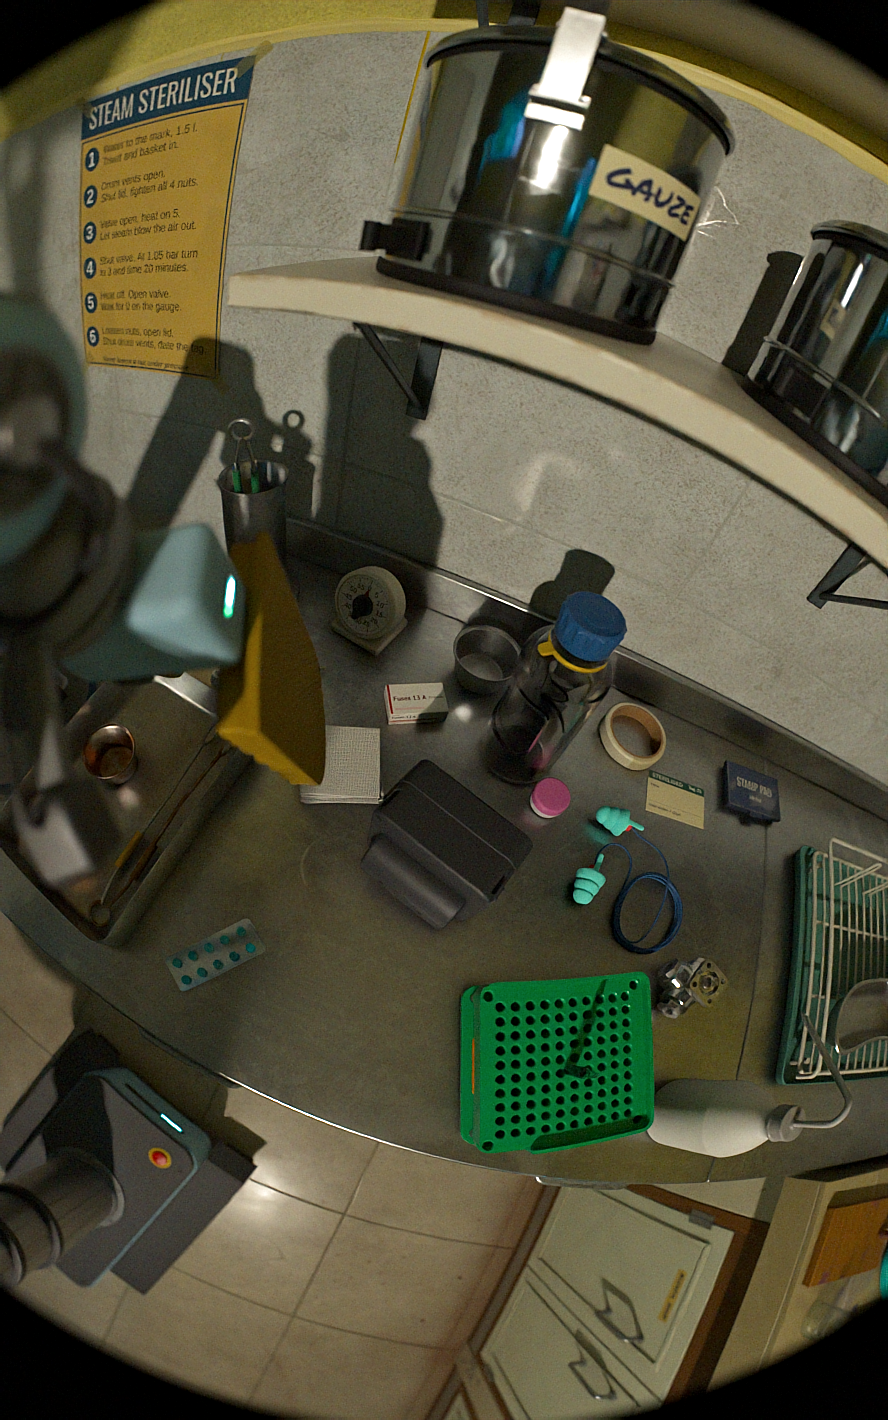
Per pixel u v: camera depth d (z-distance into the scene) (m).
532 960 0.406
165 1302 0.344
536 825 0.490
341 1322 0.429
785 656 0.505
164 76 0.152
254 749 0.211
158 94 0.170
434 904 0.366
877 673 0.456
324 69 0.168
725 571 0.464
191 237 0.328
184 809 0.417
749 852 0.518
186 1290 0.392
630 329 0.204
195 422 0.535
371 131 0.225
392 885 0.378
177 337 0.437
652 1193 0.494
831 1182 0.230
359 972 0.372
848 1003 0.371
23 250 0.323
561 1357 0.259
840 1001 0.357
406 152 0.152
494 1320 0.444
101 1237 0.339
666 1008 0.382
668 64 0.117
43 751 0.109
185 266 0.358
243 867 0.402
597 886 0.435
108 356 0.470
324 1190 0.701
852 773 0.563
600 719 0.590
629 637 0.578
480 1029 0.318
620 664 0.593
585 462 0.440
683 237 0.162
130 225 0.310
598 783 0.535
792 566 0.424
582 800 0.518
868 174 0.120
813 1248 0.173
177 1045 0.290
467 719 0.549
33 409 0.063
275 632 0.220
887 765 0.542
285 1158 0.737
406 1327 0.443
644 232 0.152
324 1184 0.713
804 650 0.487
